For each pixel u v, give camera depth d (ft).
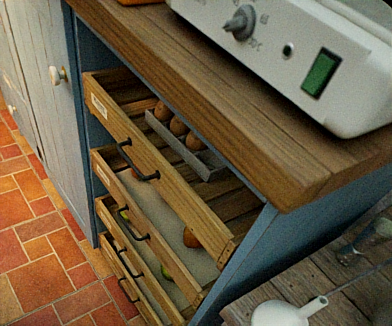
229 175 1.730
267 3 0.830
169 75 1.042
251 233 1.162
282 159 0.824
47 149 3.510
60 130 2.671
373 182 1.480
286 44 0.835
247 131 0.872
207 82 0.981
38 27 2.006
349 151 0.887
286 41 0.835
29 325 3.468
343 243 1.782
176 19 1.203
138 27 1.122
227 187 1.677
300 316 1.251
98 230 3.336
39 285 3.735
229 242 1.313
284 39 0.837
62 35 1.690
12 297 3.611
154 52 1.057
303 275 1.624
